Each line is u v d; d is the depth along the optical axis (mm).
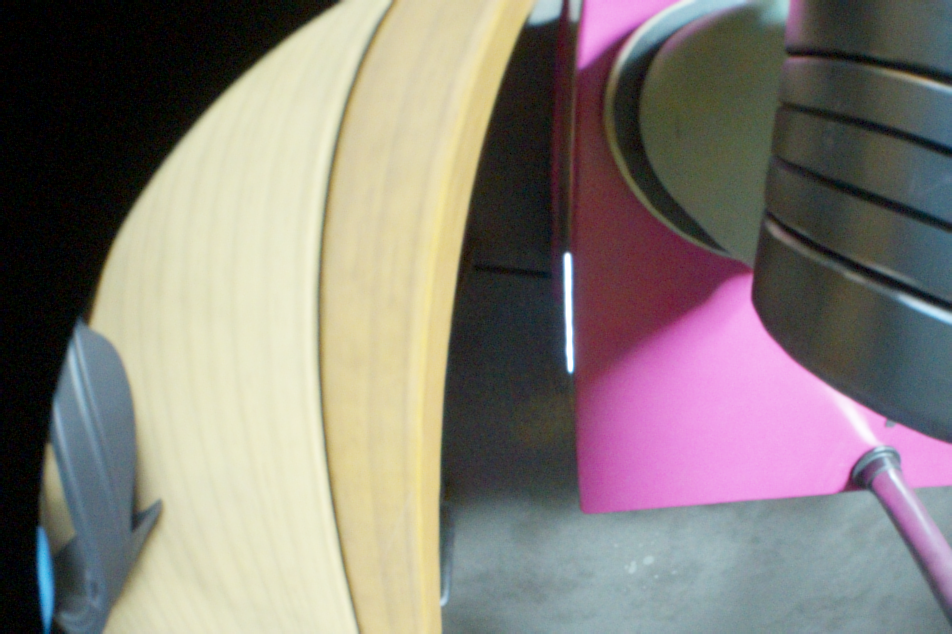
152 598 101
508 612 1563
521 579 1469
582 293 329
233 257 56
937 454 503
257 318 66
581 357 364
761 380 406
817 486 504
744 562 1604
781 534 1544
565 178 375
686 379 394
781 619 1883
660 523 1416
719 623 1820
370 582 116
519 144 698
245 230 53
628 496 468
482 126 79
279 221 55
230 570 102
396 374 82
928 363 113
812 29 81
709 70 160
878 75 76
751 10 129
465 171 77
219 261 55
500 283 880
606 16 189
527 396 1068
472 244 792
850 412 445
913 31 61
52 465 51
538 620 1618
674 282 335
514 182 748
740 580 1665
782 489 498
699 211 212
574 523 1355
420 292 73
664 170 216
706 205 206
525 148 706
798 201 116
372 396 84
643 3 184
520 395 1063
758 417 432
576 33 220
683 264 327
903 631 2181
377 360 79
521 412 1093
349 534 104
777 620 1883
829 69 85
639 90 205
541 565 1443
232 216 50
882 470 473
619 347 364
